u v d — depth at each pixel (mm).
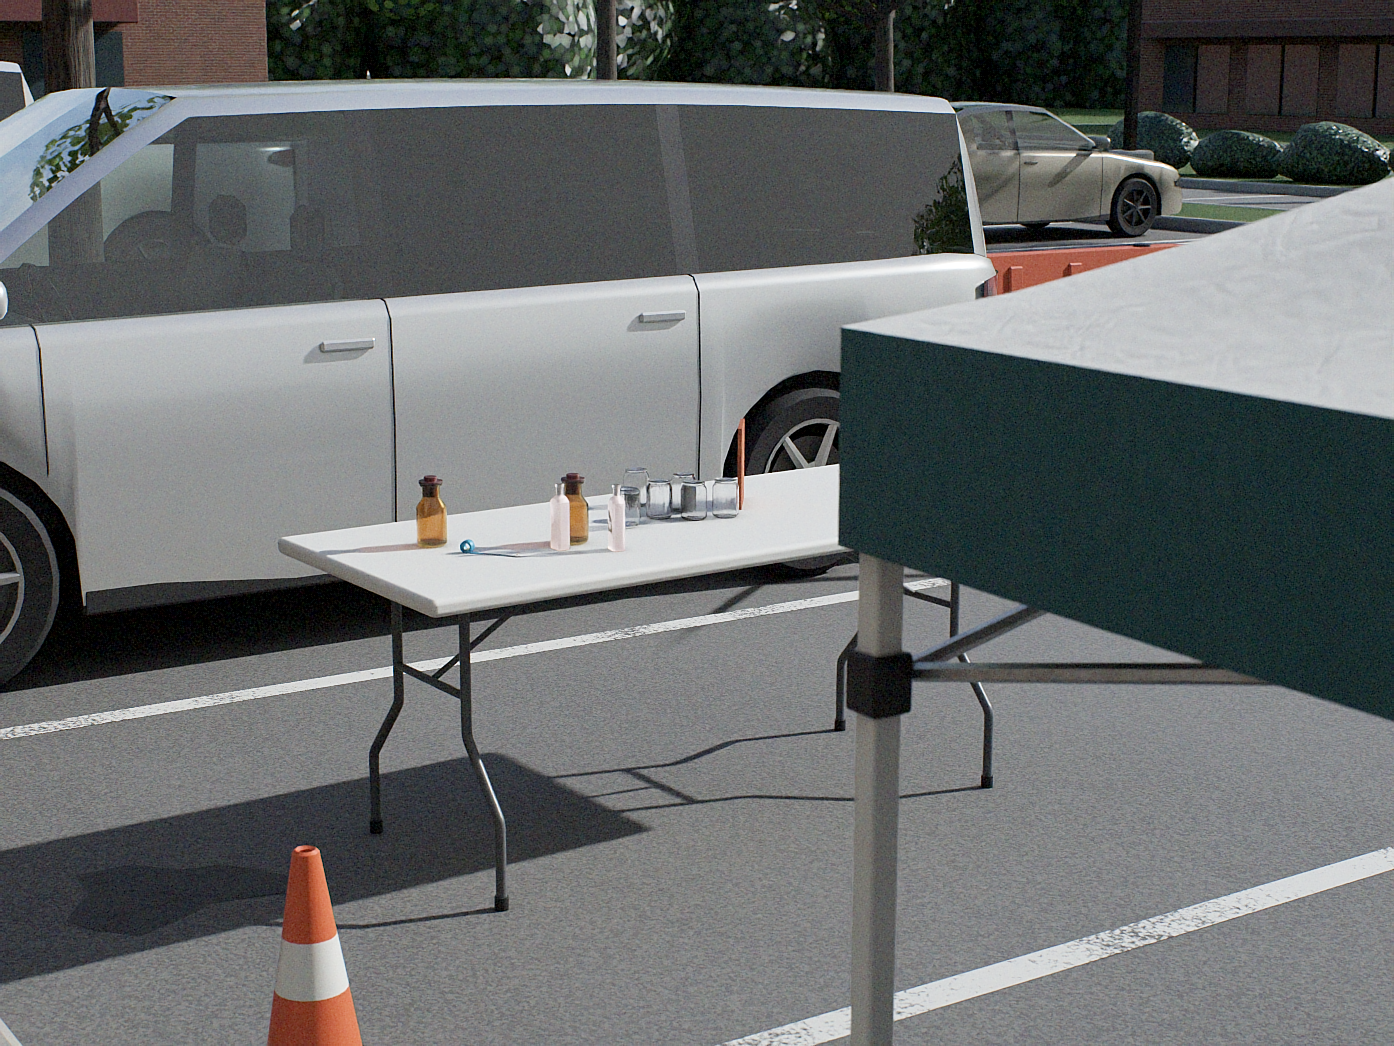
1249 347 1977
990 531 2176
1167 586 1979
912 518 2278
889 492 2306
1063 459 2074
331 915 3816
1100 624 2059
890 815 2438
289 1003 3794
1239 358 1955
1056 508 2091
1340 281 2052
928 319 2289
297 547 4924
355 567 4706
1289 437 1833
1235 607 1910
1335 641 1816
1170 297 2150
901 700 2404
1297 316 2014
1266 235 2199
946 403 2210
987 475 2169
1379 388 1808
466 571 4667
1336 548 1804
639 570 4700
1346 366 1875
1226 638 1924
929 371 2227
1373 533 1768
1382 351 1890
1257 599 1886
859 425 2336
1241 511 1890
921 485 2259
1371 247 2092
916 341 2238
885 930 2465
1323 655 1829
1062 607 2101
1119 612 2036
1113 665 2143
